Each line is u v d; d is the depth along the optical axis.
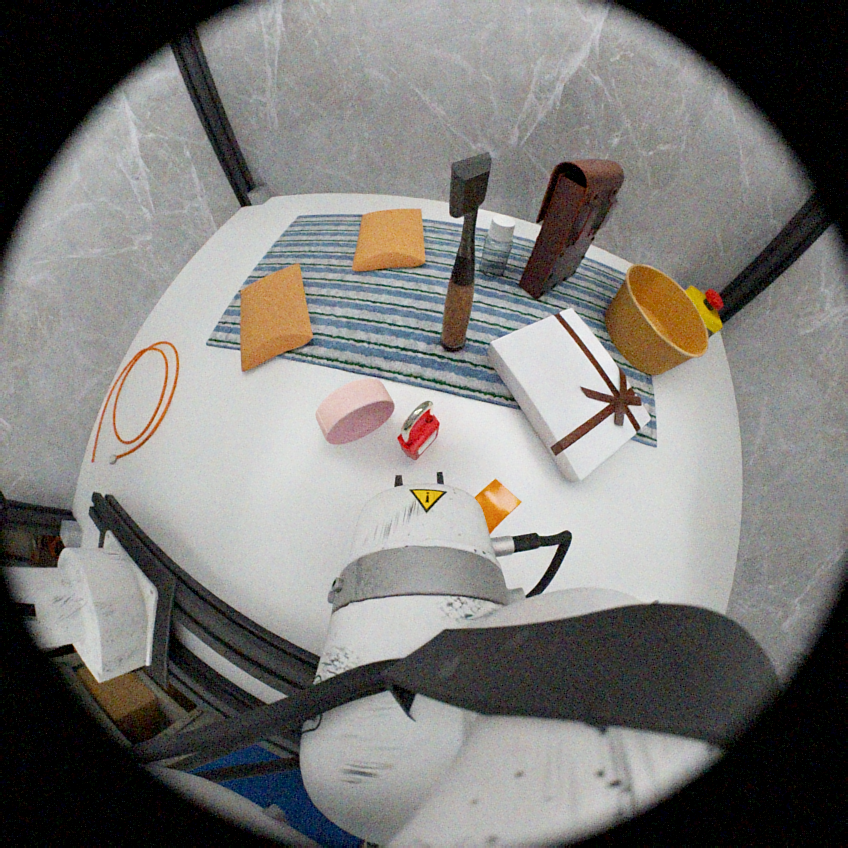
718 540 0.215
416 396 0.281
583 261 0.358
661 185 0.219
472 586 0.080
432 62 0.168
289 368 0.292
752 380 0.250
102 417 0.267
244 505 0.240
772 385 0.204
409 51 0.153
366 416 0.251
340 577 0.097
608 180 0.170
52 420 0.172
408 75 0.193
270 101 0.224
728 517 0.224
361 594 0.078
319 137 0.308
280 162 0.361
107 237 0.186
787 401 0.172
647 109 0.129
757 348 0.238
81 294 0.181
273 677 0.150
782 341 0.180
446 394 0.282
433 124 0.270
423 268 0.338
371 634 0.063
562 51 0.107
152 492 0.237
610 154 0.221
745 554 0.188
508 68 0.156
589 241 0.272
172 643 0.162
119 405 0.277
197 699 0.122
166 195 0.254
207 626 0.160
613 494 0.246
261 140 0.305
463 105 0.229
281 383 0.286
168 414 0.273
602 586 0.213
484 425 0.271
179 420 0.270
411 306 0.315
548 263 0.266
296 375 0.289
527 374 0.249
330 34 0.119
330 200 0.421
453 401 0.279
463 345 0.286
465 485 0.252
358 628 0.066
